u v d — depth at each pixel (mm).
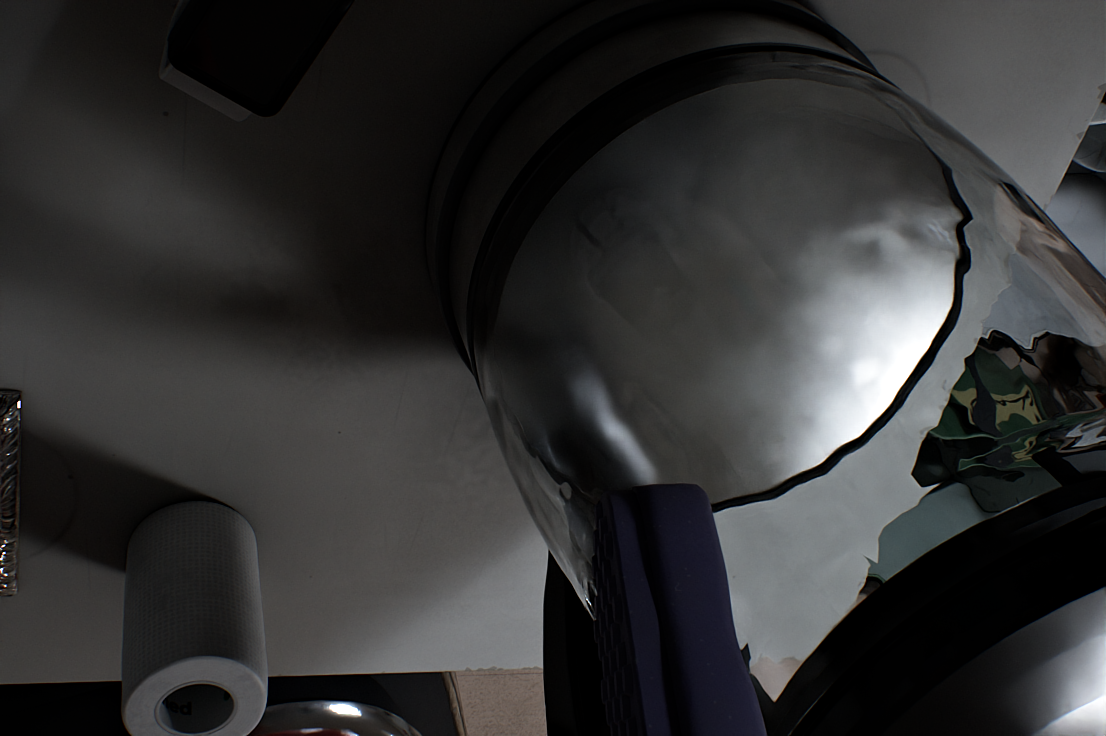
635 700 106
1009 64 405
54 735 599
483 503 450
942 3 385
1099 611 179
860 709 183
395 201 371
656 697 105
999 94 410
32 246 347
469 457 435
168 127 339
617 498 126
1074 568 176
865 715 182
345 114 351
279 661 466
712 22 329
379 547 448
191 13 269
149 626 365
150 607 372
